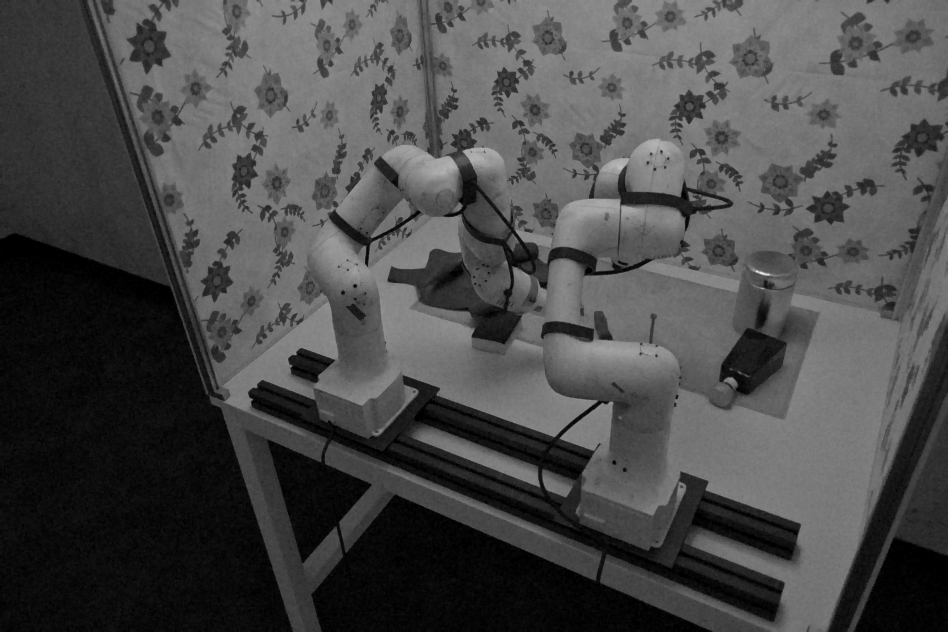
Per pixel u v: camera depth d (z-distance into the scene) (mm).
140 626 1984
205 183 1298
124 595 2065
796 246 1568
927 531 1841
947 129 1319
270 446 2513
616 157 1669
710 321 1553
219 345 1427
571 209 1020
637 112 1589
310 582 1816
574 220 1008
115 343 3040
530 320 1586
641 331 1536
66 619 2012
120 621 1999
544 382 1421
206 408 2687
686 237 1685
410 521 2227
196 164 1271
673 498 1054
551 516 1117
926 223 1399
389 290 1710
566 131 1697
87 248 3242
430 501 1258
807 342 1481
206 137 1275
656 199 992
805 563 1070
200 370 1401
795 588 1039
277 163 1438
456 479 1190
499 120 1771
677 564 1033
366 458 1281
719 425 1305
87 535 2242
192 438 2563
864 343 1471
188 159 1254
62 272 3529
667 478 1053
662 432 995
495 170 1172
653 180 998
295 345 1555
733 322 1525
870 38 1306
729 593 1019
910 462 756
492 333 1500
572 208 1020
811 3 1323
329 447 1312
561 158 1741
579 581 2032
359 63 1573
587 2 1520
